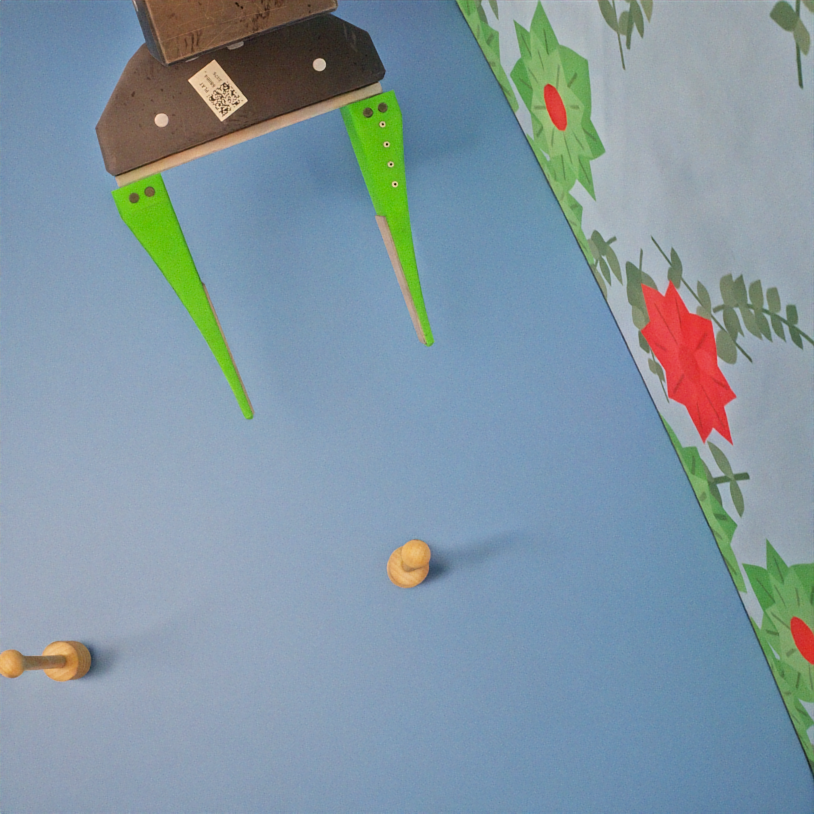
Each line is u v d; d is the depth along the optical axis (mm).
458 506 547
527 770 519
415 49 603
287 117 442
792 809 521
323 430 551
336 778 513
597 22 443
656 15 390
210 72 417
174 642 522
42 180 572
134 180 429
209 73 417
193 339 557
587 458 556
